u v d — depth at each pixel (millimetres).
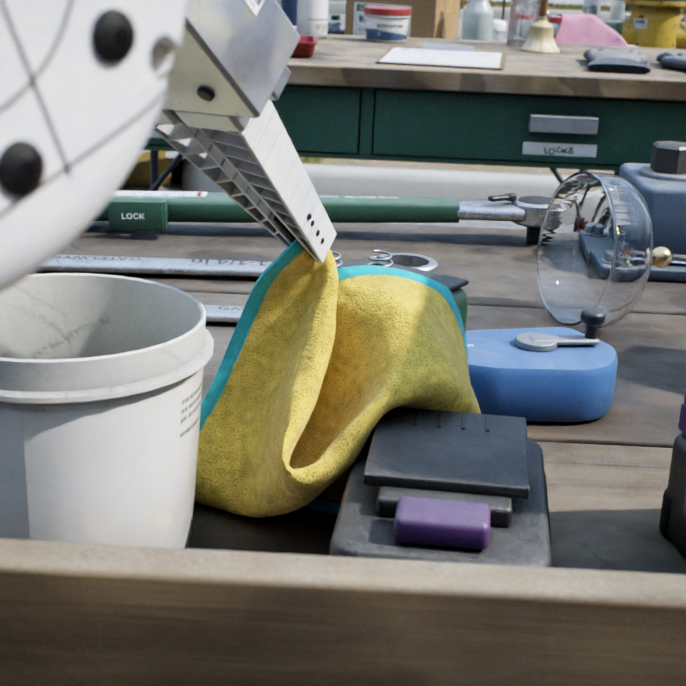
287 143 488
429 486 468
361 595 294
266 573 296
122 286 560
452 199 1078
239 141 468
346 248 1046
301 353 537
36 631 300
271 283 552
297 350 544
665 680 298
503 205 1070
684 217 974
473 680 300
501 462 485
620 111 2217
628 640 295
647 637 294
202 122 454
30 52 164
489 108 2224
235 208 1058
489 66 2230
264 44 417
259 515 550
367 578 296
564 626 294
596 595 293
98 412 464
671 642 294
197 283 929
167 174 3368
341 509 473
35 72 165
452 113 2229
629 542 558
